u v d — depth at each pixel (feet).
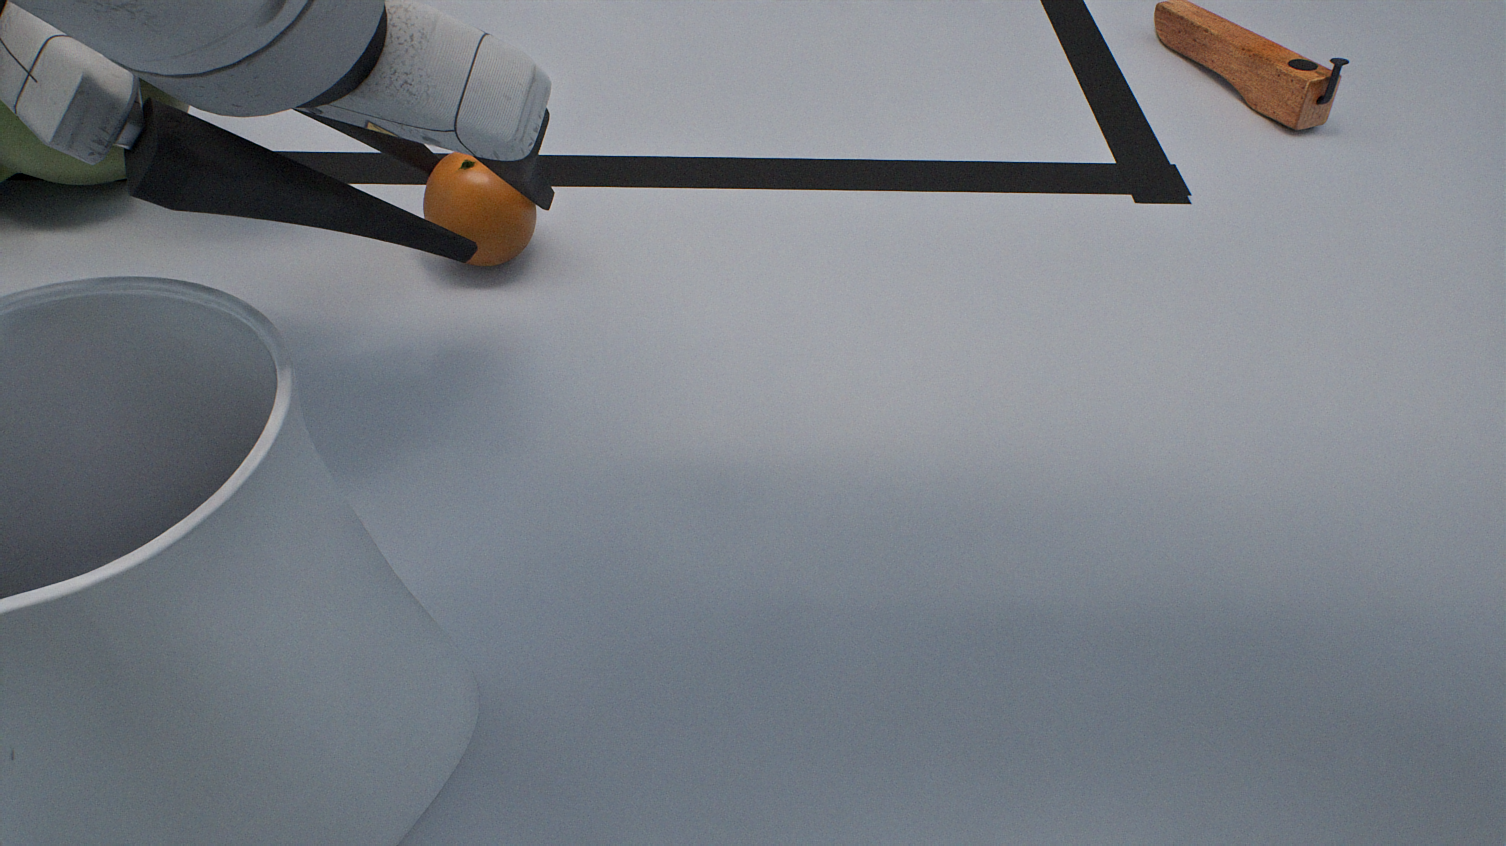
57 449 0.794
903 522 1.247
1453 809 1.021
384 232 1.264
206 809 0.694
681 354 1.438
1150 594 1.185
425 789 0.921
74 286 0.725
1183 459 1.328
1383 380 1.438
